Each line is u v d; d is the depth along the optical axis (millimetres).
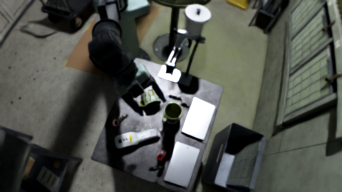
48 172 1444
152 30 1986
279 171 1141
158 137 937
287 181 1017
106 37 342
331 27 833
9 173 872
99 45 350
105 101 1839
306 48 1069
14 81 1834
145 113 951
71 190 1703
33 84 1836
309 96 957
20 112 1785
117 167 908
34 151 977
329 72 787
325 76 824
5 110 1779
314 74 937
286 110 1205
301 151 969
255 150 1361
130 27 1224
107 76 1878
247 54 1999
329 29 830
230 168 1764
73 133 1780
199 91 981
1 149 888
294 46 1259
